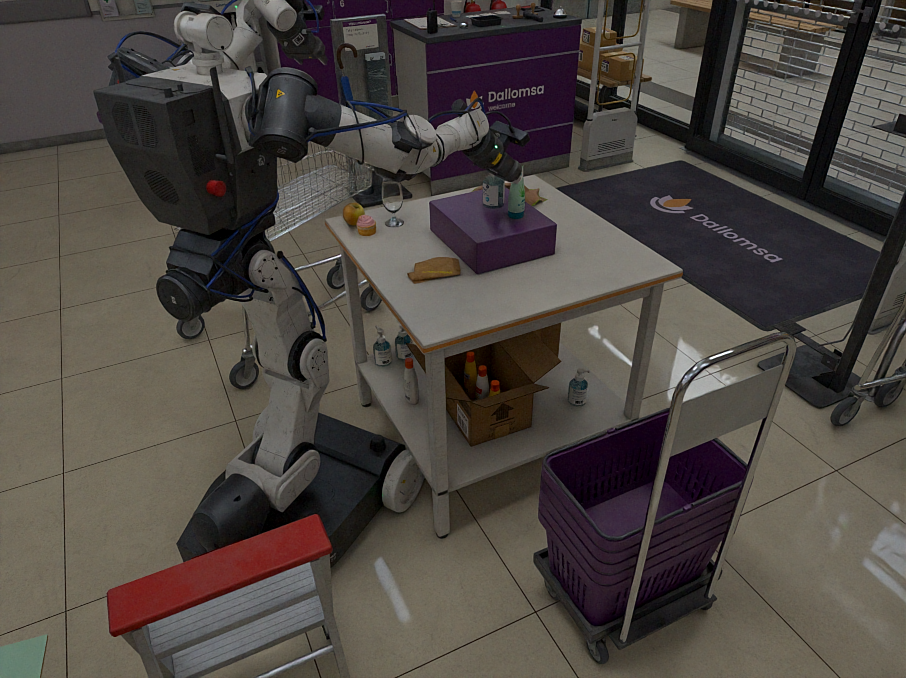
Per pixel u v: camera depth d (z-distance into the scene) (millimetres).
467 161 4242
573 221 2160
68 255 3714
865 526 2123
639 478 1887
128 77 1455
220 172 1376
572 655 1800
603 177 4452
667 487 1901
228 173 1395
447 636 1851
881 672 1746
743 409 1365
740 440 2444
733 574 1992
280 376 1941
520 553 2067
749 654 1792
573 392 2252
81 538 2146
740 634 1839
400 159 1422
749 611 1894
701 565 1803
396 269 1930
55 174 4699
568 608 1775
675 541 1593
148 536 2147
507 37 3927
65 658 1822
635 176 4444
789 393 2650
